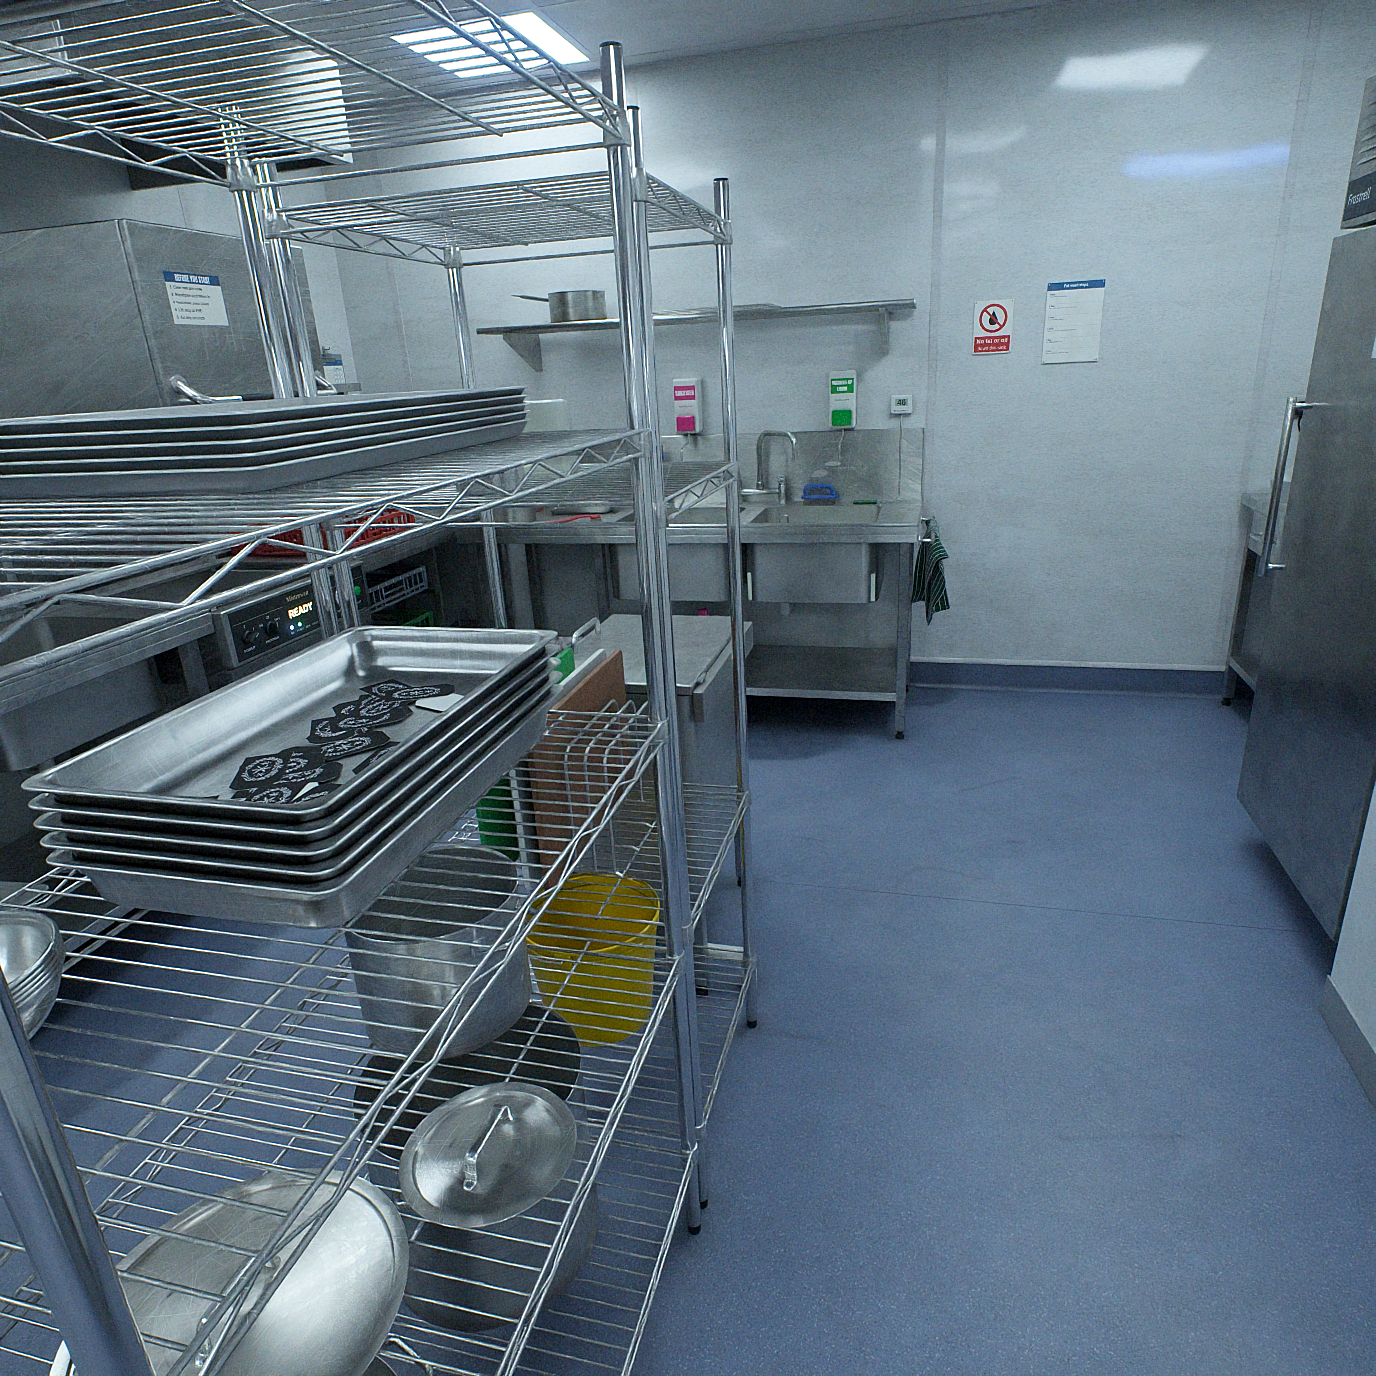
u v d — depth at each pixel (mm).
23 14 680
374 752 1008
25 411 2511
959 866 2705
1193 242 3328
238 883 784
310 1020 2200
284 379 1233
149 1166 1810
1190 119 3206
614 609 4431
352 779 791
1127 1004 2106
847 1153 1753
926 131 3418
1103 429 3616
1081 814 2965
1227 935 2329
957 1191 1662
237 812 771
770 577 3528
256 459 651
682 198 1265
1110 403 3578
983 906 2505
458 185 3920
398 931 1368
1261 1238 1545
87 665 2208
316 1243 961
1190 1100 1832
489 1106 1131
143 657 2364
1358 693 1980
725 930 2461
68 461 672
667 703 1310
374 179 4000
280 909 806
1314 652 2215
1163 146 3252
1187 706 3785
